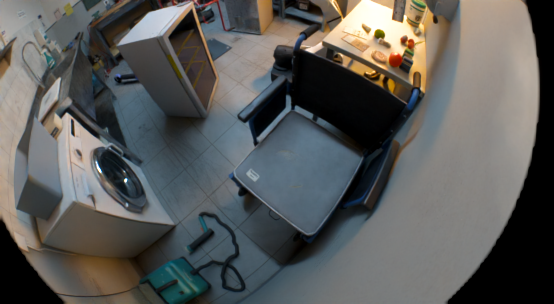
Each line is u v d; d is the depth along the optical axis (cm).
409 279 6.5
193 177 118.6
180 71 109.9
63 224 24.3
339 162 62.2
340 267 27.1
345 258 29.4
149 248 78.7
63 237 22.3
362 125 63.4
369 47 66.6
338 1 213.6
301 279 37.5
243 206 102.3
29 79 63.2
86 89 96.8
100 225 42.1
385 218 28.7
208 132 143.6
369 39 70.4
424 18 77.6
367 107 56.7
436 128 28.7
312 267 40.9
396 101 44.6
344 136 125.4
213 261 73.4
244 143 133.8
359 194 50.1
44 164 28.6
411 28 75.8
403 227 19.1
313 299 20.5
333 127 132.1
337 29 77.5
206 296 56.3
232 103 160.8
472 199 6.2
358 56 63.7
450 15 31.2
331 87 65.2
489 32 10.0
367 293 10.8
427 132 33.2
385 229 24.8
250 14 210.6
